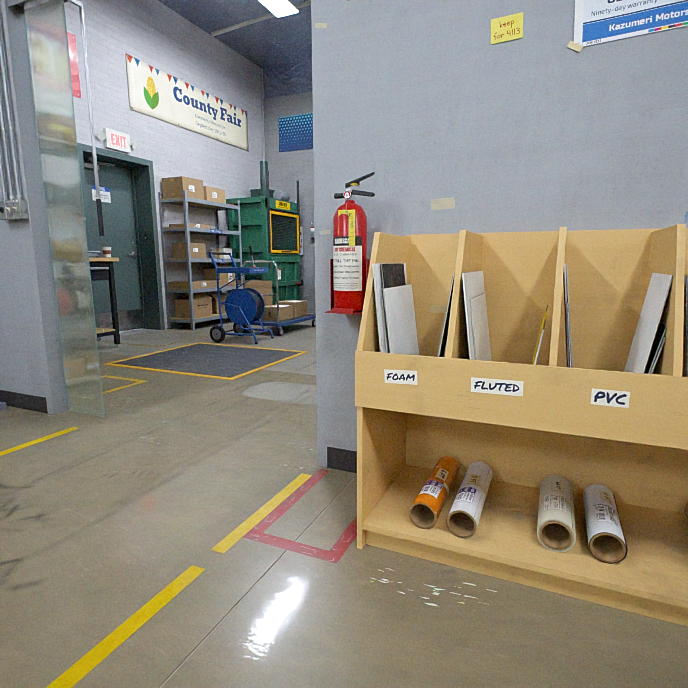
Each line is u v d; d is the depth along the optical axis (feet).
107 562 4.711
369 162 5.881
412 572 4.553
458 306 4.328
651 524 4.856
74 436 8.103
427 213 5.695
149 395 10.572
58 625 3.896
